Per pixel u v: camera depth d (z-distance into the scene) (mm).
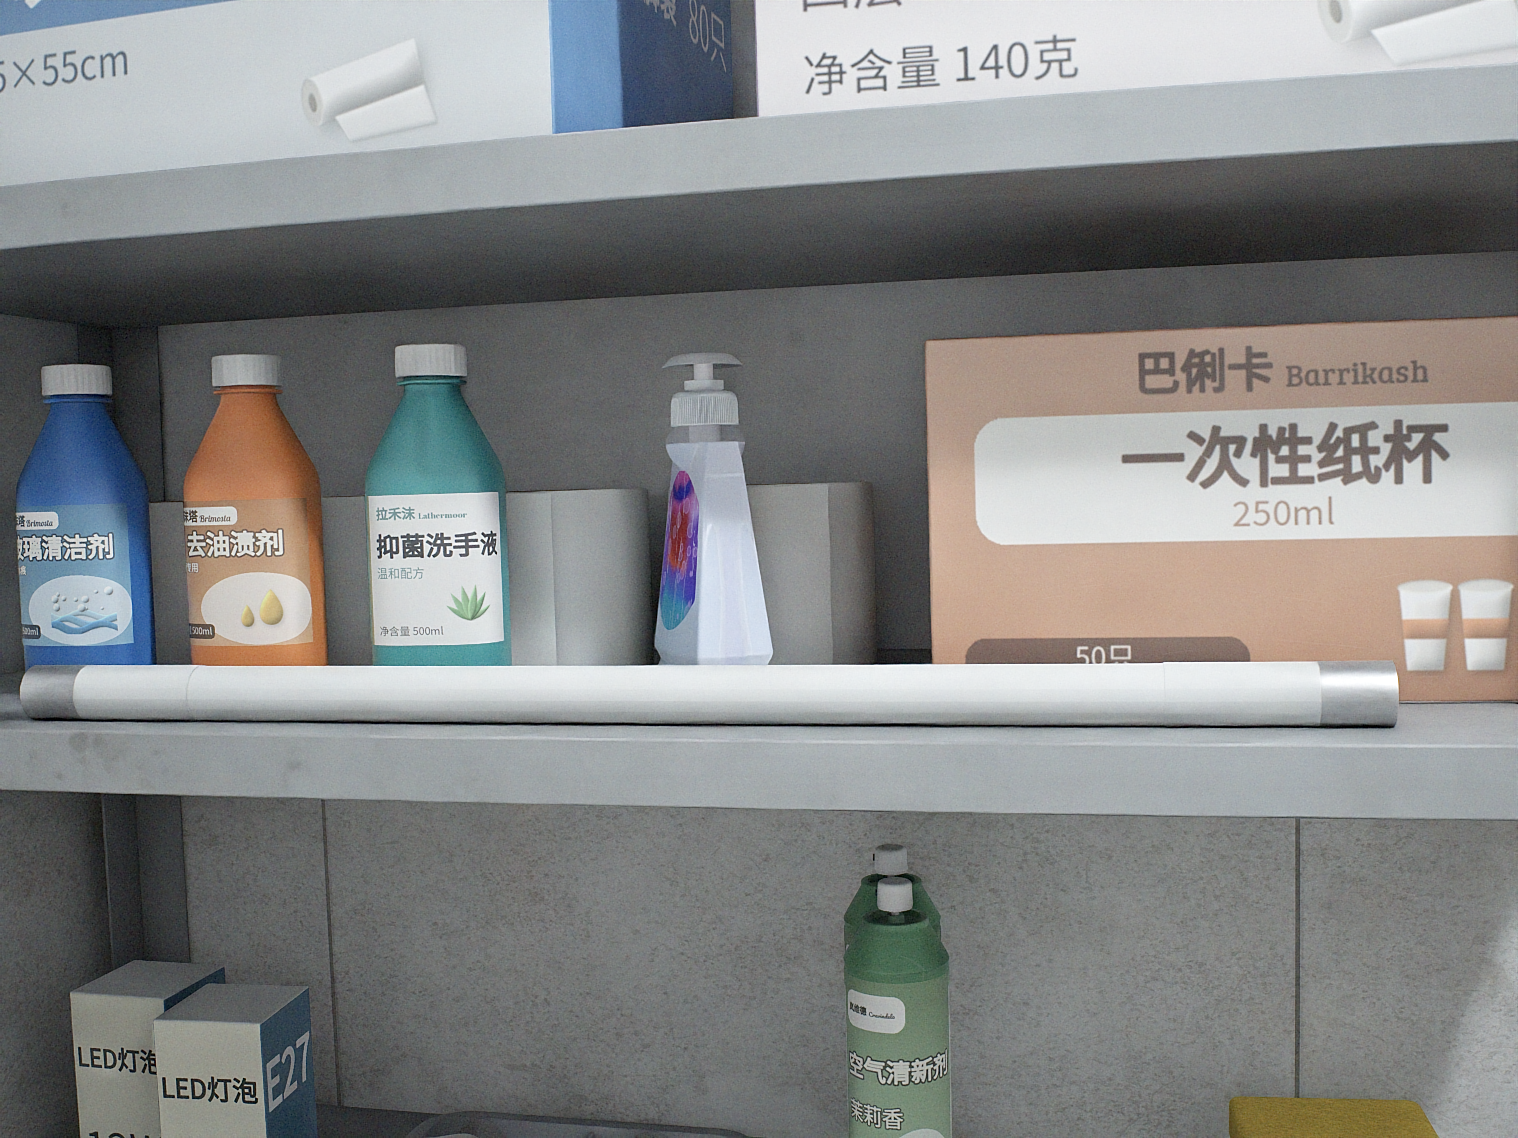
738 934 951
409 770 646
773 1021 949
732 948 952
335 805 1007
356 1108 1009
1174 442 662
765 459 931
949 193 618
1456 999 859
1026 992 913
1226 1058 889
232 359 763
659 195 607
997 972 916
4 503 948
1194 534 662
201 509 765
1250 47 590
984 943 917
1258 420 654
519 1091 990
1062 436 671
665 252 758
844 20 619
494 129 641
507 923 985
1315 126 551
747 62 919
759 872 945
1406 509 644
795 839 939
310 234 669
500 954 987
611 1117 977
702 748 617
